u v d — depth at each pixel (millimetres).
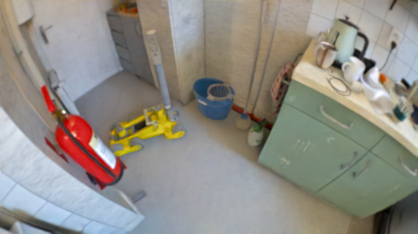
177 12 1078
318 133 690
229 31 1280
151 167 1275
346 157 632
